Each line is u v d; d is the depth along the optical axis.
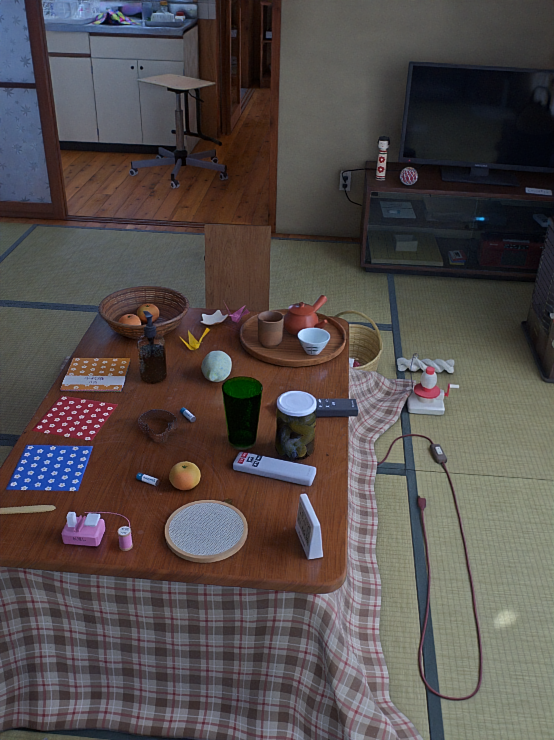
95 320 2.146
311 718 1.452
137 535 1.416
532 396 2.581
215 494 1.523
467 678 1.614
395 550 1.937
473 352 2.830
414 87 3.154
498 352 2.836
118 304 2.146
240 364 1.961
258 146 5.220
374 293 3.245
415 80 3.138
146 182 4.468
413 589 1.826
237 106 5.808
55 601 1.421
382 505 2.083
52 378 2.593
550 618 1.759
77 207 4.067
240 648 1.443
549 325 2.684
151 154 4.980
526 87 3.092
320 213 3.744
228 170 4.718
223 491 1.531
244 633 1.426
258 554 1.384
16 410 2.423
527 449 2.321
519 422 2.445
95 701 1.518
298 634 1.398
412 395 2.511
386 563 1.897
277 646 1.414
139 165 4.542
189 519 1.444
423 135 3.254
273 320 2.035
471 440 2.354
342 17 3.255
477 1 3.176
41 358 2.704
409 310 3.116
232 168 4.757
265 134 5.508
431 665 1.639
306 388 1.871
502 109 3.152
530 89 3.094
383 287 3.300
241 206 4.149
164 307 2.177
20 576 1.387
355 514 2.013
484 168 3.308
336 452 1.653
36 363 2.674
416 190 3.172
